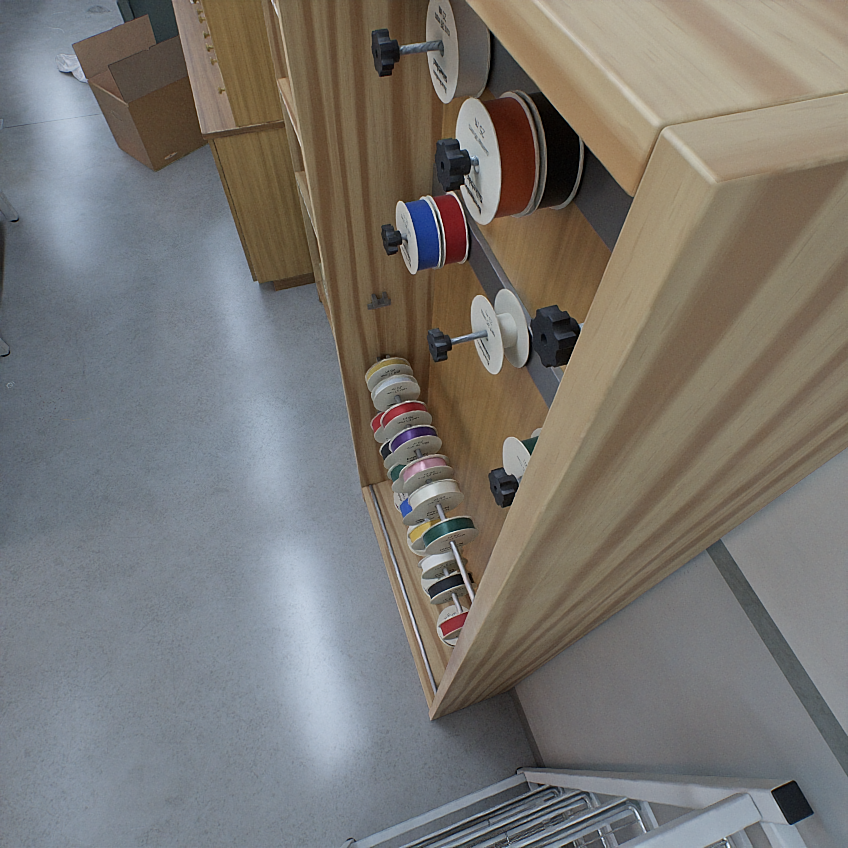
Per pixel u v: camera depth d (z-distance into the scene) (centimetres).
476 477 121.1
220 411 208.4
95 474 193.3
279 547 181.1
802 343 19.2
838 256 15.0
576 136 48.6
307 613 170.2
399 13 70.2
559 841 73.8
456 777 148.7
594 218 50.7
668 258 12.9
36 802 143.4
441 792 146.8
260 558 179.0
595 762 102.9
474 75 62.2
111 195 273.9
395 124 82.1
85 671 160.1
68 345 223.3
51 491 189.5
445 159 49.7
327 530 184.6
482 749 152.3
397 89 78.0
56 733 151.7
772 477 36.0
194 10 220.4
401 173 89.2
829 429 30.5
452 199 82.2
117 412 207.0
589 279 56.4
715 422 23.1
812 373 22.0
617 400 18.0
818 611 42.5
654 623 67.6
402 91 78.4
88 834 140.2
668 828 45.8
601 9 15.0
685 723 66.8
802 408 25.5
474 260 83.3
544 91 16.1
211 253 253.8
